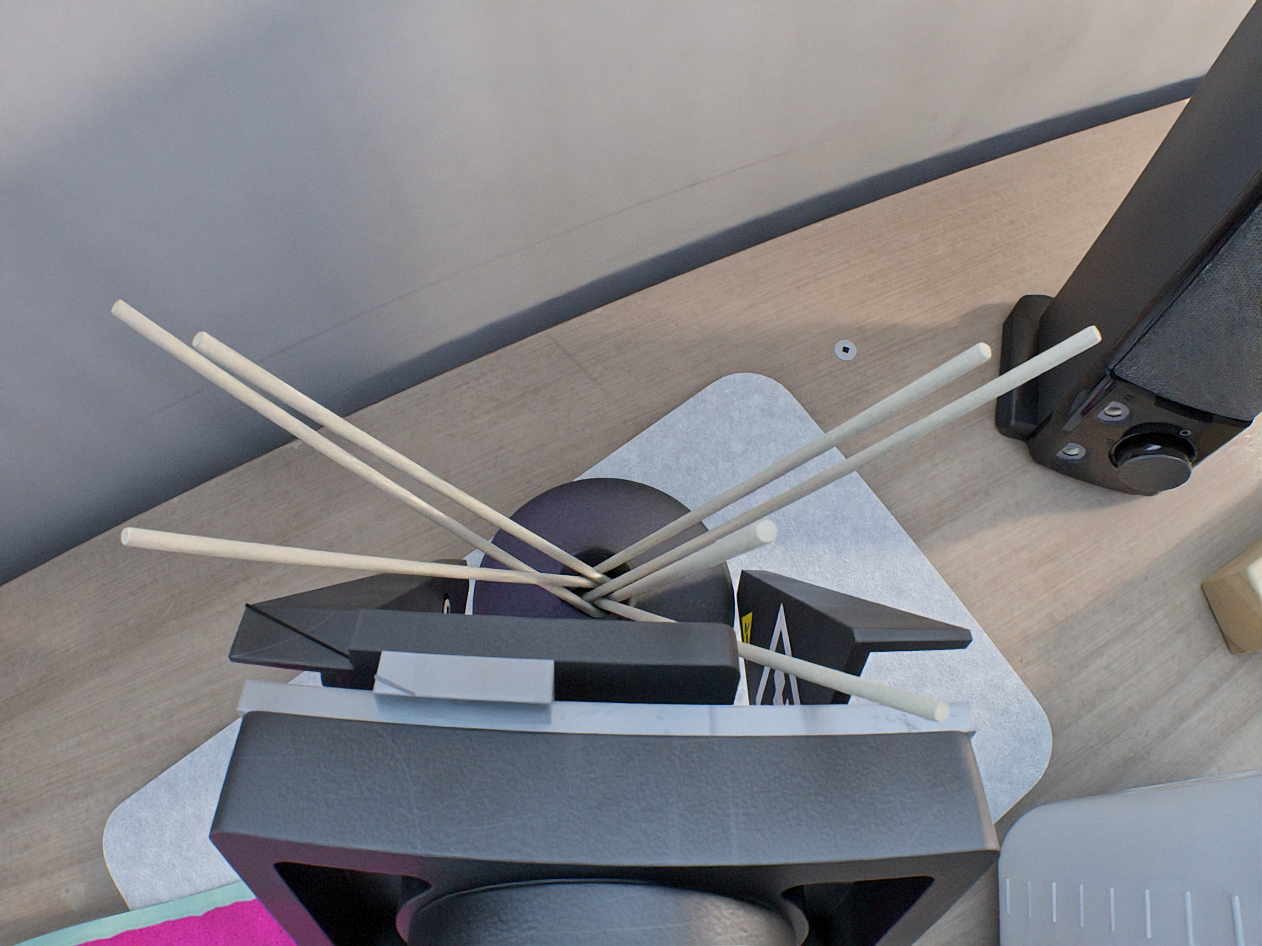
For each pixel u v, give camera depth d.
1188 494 0.264
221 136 0.171
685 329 0.285
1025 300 0.279
